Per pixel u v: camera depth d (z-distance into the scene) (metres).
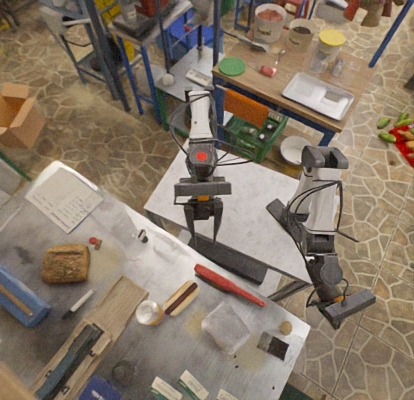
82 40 2.976
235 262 1.649
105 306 0.967
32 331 0.934
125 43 2.331
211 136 0.737
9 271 1.024
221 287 0.984
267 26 1.565
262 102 1.557
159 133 2.408
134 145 2.346
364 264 1.905
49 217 1.117
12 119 2.357
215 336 0.830
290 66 1.559
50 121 2.457
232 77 1.512
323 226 0.725
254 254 1.029
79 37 2.999
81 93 2.618
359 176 2.232
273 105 1.528
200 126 0.750
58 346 0.915
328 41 1.492
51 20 2.016
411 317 1.754
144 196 2.127
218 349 0.916
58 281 0.971
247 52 1.610
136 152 2.314
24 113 2.100
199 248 1.686
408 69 2.826
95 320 0.939
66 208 1.135
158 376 0.880
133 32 1.703
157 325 0.947
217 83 1.624
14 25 3.077
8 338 0.924
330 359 1.643
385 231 2.018
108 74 2.342
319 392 1.568
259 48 1.592
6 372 0.493
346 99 1.445
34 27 3.066
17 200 1.157
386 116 2.531
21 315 0.900
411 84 2.653
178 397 0.854
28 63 2.799
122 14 1.689
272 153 2.143
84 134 2.394
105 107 2.540
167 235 1.095
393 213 2.085
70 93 2.613
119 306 0.968
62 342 0.920
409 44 3.010
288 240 1.055
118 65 2.498
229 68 1.534
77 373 0.862
